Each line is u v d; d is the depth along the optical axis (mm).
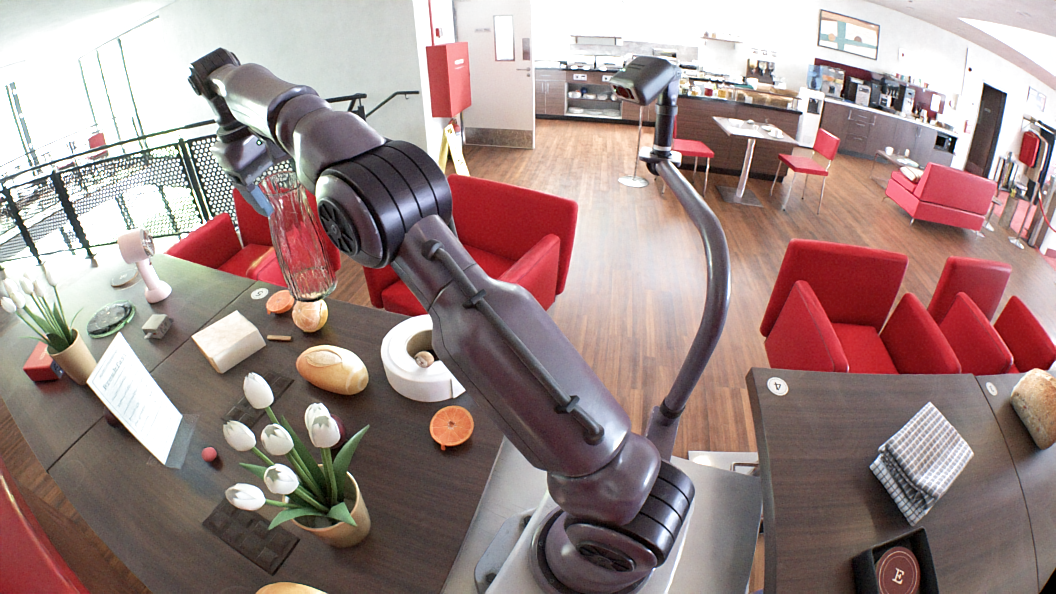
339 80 4185
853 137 4195
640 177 3874
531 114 4696
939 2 1778
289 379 629
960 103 2984
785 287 854
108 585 678
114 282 929
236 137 413
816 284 807
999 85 2214
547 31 6055
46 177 2797
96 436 488
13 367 606
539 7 5896
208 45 4587
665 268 2478
